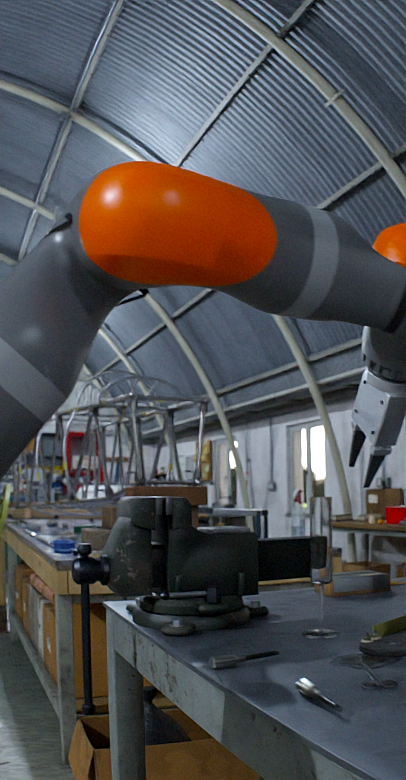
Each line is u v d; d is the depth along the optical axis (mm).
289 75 4531
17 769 2218
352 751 577
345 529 5890
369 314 765
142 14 4689
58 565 2380
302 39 4158
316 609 1382
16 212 9078
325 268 722
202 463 10877
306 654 991
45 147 7185
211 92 5167
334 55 4121
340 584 1541
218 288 679
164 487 2748
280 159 5324
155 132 6091
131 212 589
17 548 3808
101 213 604
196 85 5197
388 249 827
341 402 7205
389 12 3540
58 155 7087
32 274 649
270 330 7186
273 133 5144
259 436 9088
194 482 2826
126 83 5585
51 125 6709
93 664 2675
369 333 883
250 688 817
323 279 727
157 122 5945
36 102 6356
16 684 3396
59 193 8080
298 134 4949
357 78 4154
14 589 4472
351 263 735
